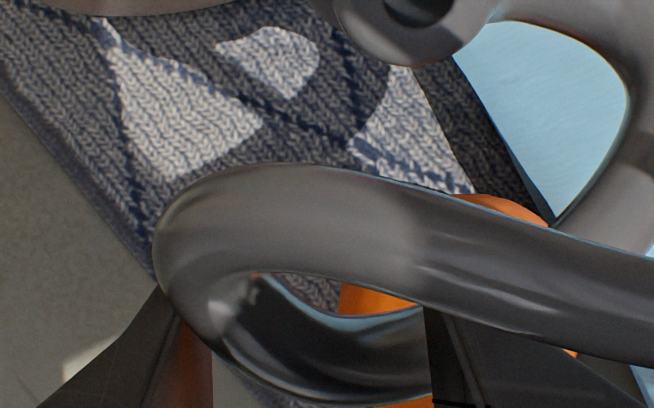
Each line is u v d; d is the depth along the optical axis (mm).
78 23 348
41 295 337
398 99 352
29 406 333
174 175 344
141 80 347
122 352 158
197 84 348
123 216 341
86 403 147
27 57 346
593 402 137
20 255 339
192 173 345
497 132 353
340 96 351
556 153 324
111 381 151
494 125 346
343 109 351
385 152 349
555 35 332
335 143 349
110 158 343
